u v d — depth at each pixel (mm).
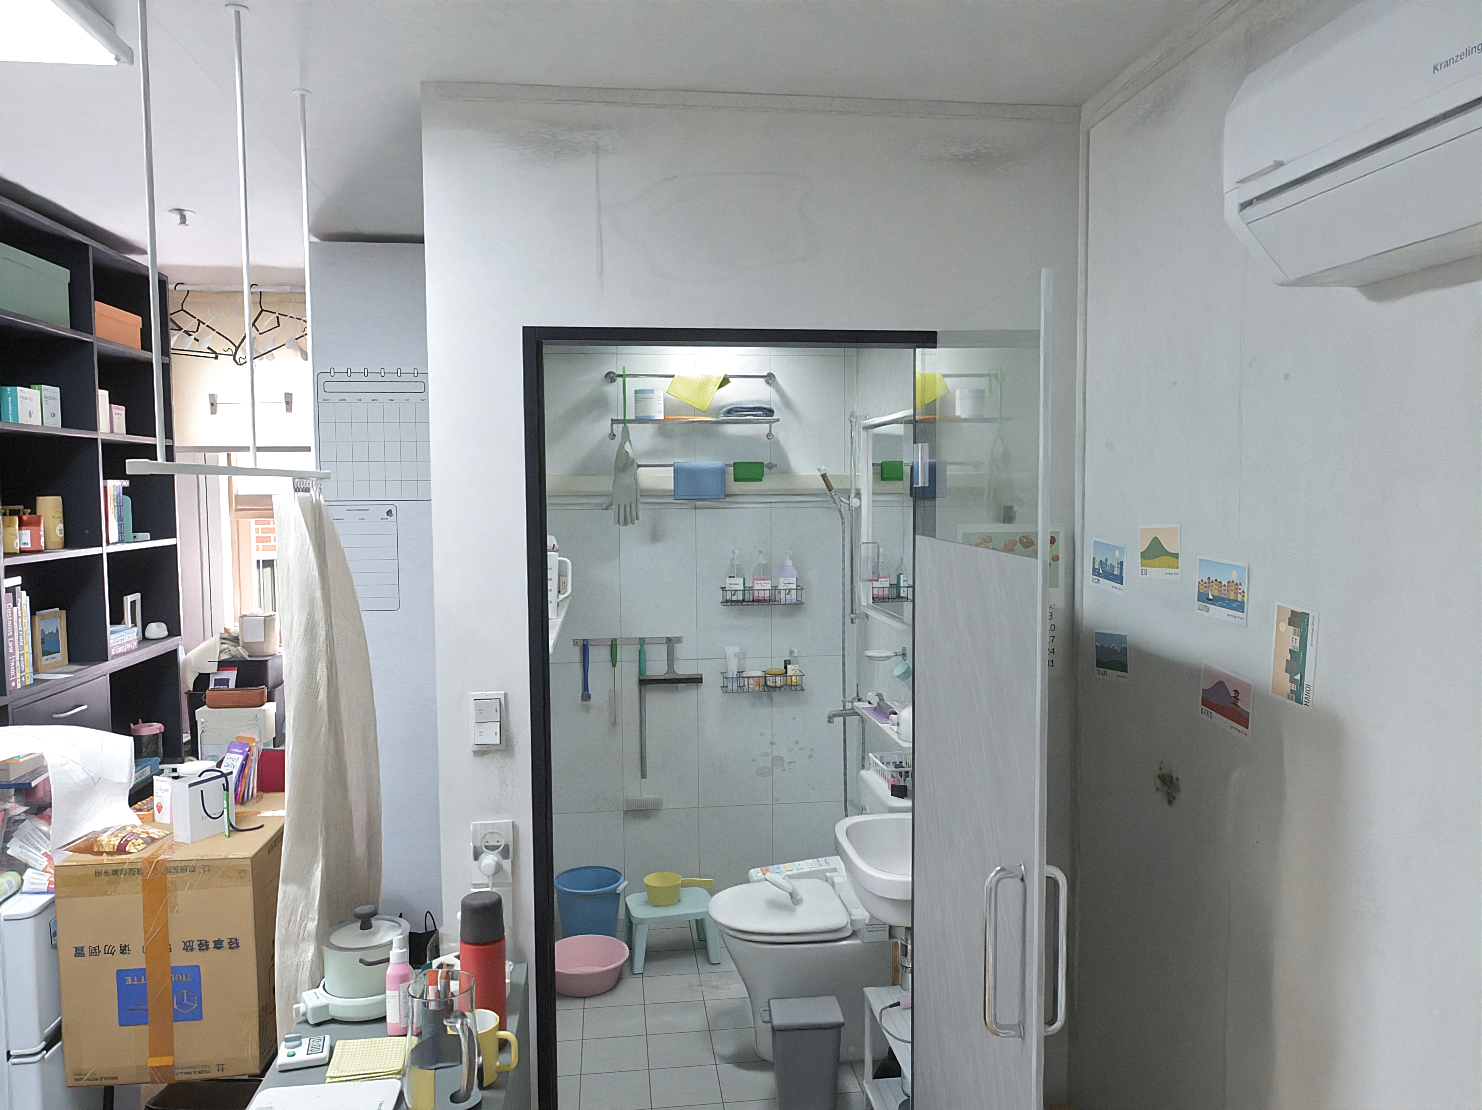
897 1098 2859
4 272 2679
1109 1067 2176
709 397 4081
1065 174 2247
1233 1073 1738
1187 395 1845
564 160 2116
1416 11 1055
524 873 2198
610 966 3590
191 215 3046
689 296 2164
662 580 4178
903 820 2900
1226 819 1747
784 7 1764
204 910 2266
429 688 3405
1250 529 1669
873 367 3969
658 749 4220
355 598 2239
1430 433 1301
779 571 4164
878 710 3404
